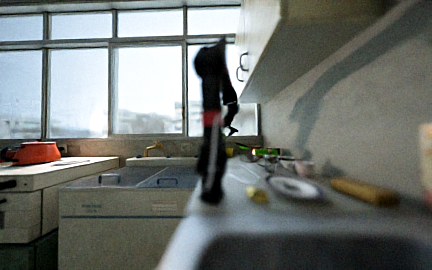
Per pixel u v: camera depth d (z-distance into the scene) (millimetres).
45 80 1007
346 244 154
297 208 208
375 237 154
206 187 219
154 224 446
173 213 445
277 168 474
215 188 228
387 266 150
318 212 197
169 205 445
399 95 223
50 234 516
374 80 258
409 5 210
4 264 448
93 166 697
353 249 153
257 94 679
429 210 193
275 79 504
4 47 1000
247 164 551
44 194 500
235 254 155
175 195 446
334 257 152
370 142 266
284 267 152
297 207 211
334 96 347
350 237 154
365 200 222
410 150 211
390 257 151
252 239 157
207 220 183
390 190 236
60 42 957
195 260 125
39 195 487
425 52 194
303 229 163
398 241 152
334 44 316
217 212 201
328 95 365
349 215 189
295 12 245
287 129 584
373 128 261
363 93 278
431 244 140
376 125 256
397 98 225
